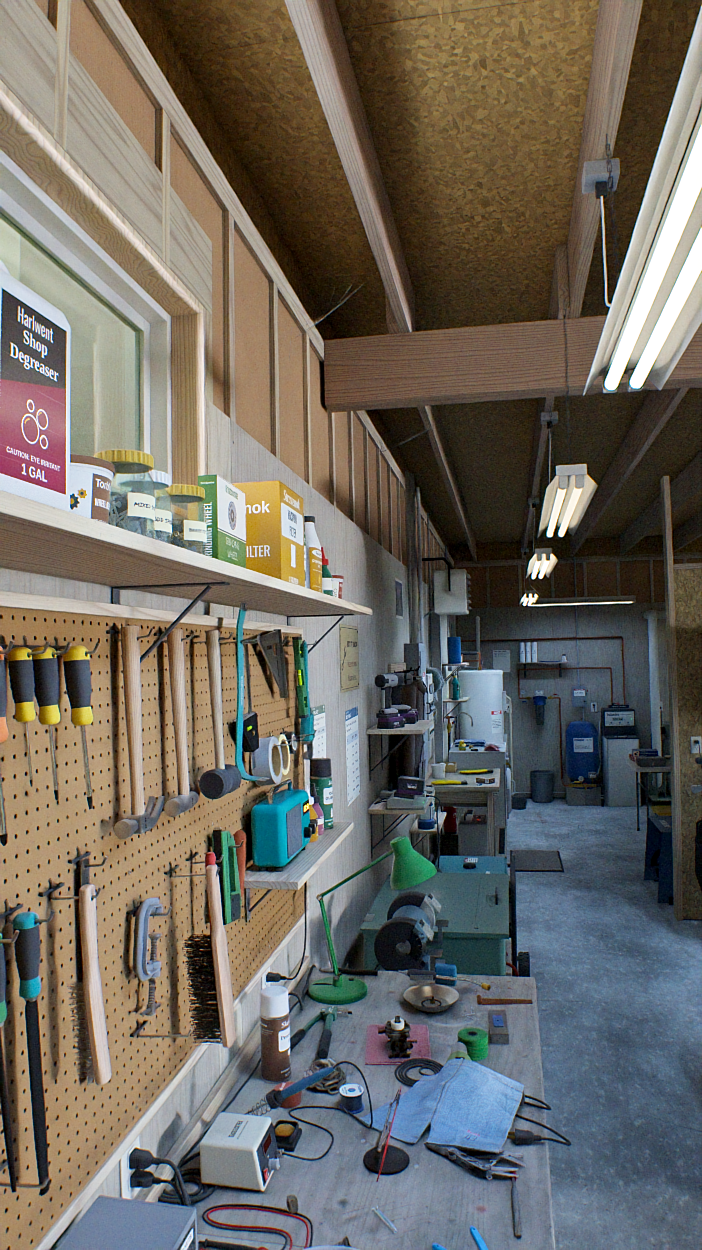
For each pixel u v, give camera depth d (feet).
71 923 3.776
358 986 7.527
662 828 19.616
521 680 34.128
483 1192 4.586
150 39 5.549
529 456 19.544
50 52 3.892
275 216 8.562
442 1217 4.379
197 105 6.454
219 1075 5.796
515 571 34.382
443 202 8.353
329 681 9.853
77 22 4.264
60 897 3.593
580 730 32.232
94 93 4.343
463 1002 7.255
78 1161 3.718
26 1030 3.205
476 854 20.498
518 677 33.963
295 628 7.951
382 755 13.682
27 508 2.301
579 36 5.987
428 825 17.078
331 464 10.472
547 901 19.762
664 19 5.795
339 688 10.424
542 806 32.100
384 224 7.853
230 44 6.024
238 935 6.086
